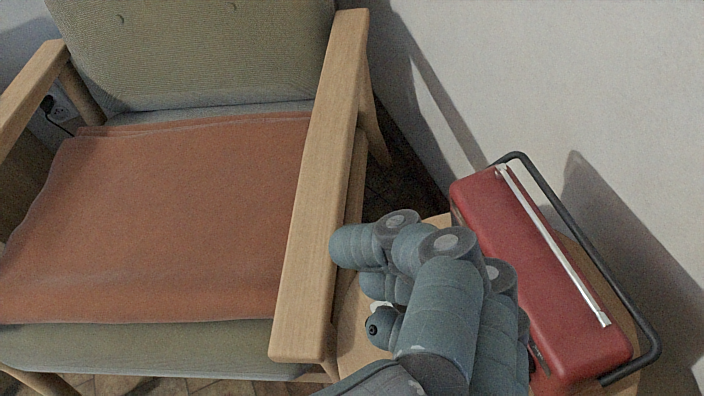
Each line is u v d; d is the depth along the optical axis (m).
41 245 0.897
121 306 0.790
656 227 0.550
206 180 0.947
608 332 0.456
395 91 1.327
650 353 0.446
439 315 0.102
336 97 0.836
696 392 0.614
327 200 0.715
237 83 1.056
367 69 1.043
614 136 0.551
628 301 0.469
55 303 0.807
